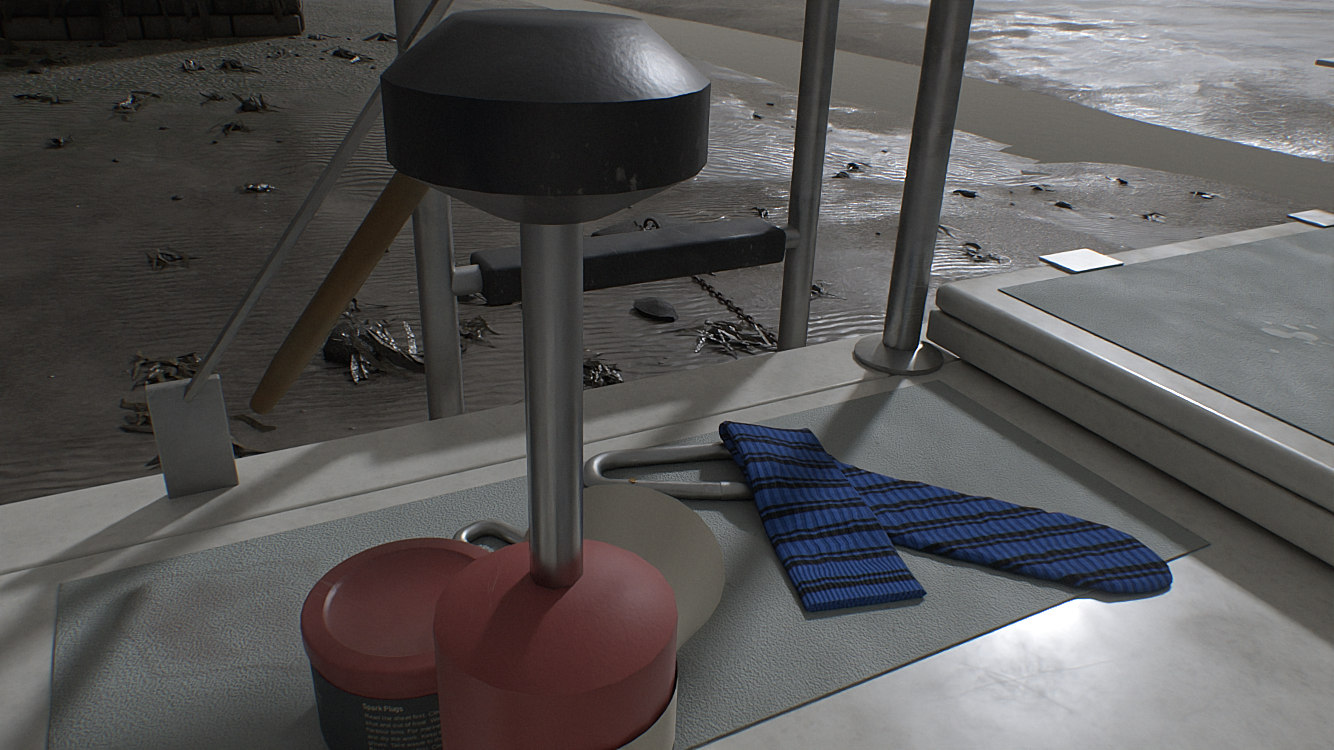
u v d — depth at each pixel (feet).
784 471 1.596
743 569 1.430
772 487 1.558
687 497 1.586
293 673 1.205
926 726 1.172
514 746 0.550
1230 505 1.605
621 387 1.961
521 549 0.609
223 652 1.234
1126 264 2.312
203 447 1.536
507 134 0.401
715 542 1.181
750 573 1.422
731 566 1.435
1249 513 1.578
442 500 1.563
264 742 1.106
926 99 1.880
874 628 1.323
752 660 1.258
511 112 0.398
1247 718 1.204
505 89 0.398
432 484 1.611
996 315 2.009
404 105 0.420
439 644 0.565
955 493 1.615
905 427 1.846
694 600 1.136
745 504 1.586
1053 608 1.383
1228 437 1.589
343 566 1.139
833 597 1.356
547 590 0.573
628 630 0.563
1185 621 1.368
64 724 1.119
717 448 1.700
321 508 1.536
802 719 1.174
